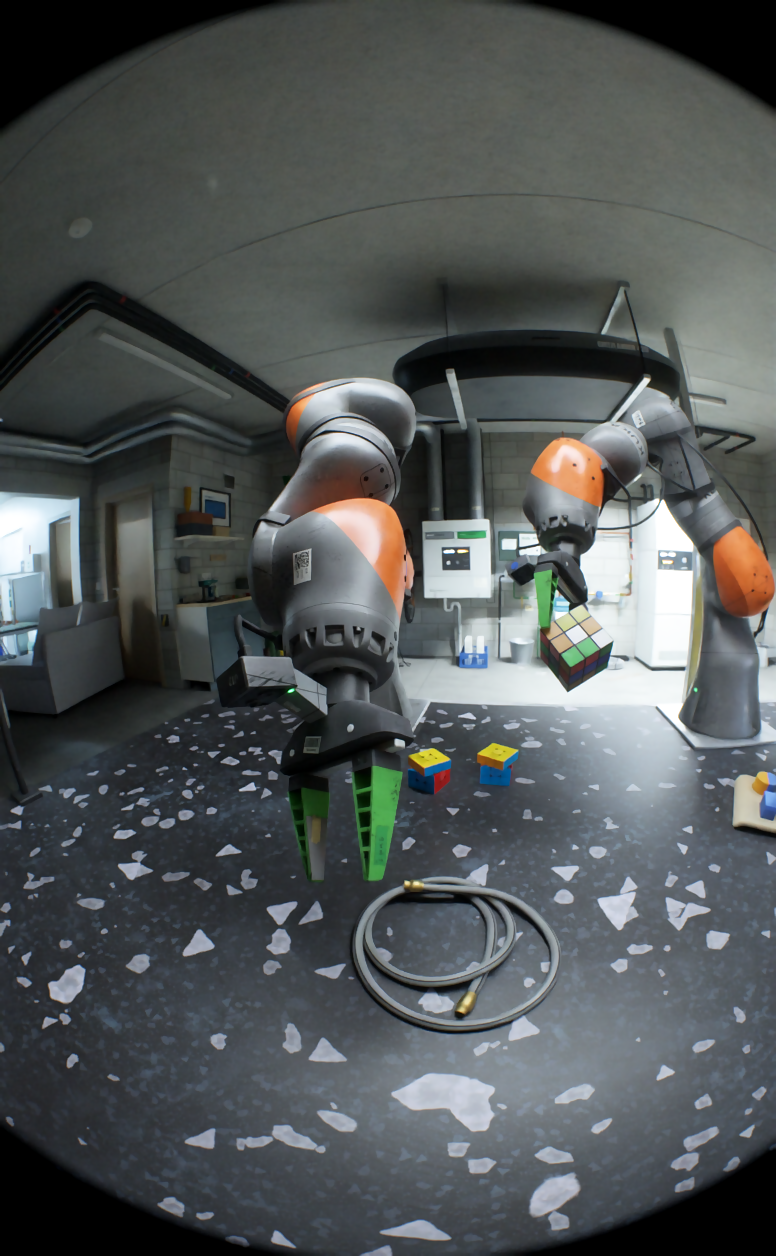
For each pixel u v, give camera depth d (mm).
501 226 1118
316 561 335
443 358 1759
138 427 2704
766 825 379
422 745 860
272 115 418
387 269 1499
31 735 2164
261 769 744
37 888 303
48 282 851
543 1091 143
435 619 4834
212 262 1228
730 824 434
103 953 251
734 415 2636
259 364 2447
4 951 176
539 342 1596
